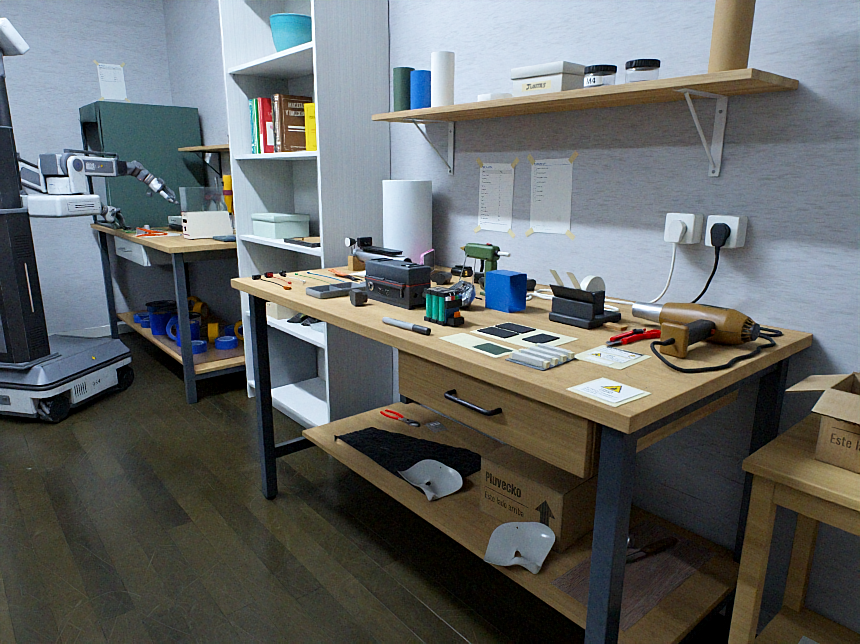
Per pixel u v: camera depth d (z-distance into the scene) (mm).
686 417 1128
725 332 1129
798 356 1282
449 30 1932
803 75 1196
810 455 1054
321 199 2116
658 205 1474
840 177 1174
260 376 1907
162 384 3115
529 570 1347
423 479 1726
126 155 3388
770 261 1296
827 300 1224
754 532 1056
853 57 1129
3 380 2577
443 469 1748
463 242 2035
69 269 3828
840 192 1178
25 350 2557
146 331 3536
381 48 2156
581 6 1553
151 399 2909
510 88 1775
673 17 1376
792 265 1264
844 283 1197
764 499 1034
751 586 1076
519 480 1474
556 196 1705
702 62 1342
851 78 1136
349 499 2027
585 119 1595
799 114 1212
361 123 2161
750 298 1340
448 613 1504
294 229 2652
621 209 1554
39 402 2588
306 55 2179
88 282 3912
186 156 3597
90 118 3346
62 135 3666
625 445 882
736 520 1444
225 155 3476
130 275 4068
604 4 1503
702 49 1337
